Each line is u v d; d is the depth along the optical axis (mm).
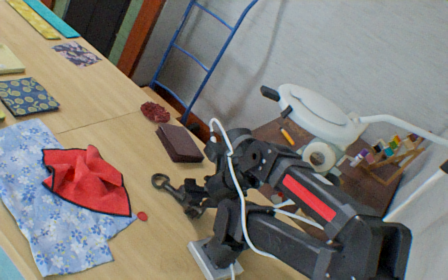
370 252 494
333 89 2185
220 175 800
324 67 2188
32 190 769
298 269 601
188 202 820
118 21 2617
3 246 684
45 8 1419
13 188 755
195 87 2726
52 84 1084
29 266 651
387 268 540
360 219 527
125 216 816
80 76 1175
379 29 1990
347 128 810
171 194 932
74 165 862
